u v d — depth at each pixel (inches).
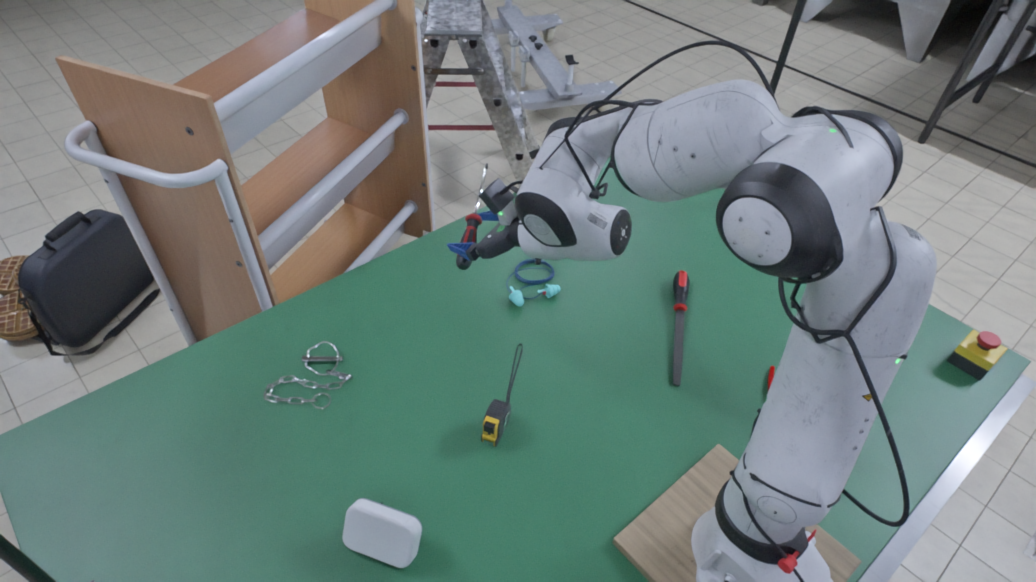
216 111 53.04
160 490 43.11
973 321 97.06
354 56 71.51
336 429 46.91
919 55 158.73
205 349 51.67
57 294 80.69
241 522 41.76
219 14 163.42
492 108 97.81
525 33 144.64
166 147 54.22
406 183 89.70
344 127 85.98
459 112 134.60
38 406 80.10
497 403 46.07
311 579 39.41
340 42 67.90
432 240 62.26
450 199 113.30
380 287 57.42
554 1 179.09
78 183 112.00
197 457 44.91
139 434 46.03
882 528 43.28
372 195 93.81
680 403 49.77
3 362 84.60
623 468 45.59
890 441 23.75
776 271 23.60
